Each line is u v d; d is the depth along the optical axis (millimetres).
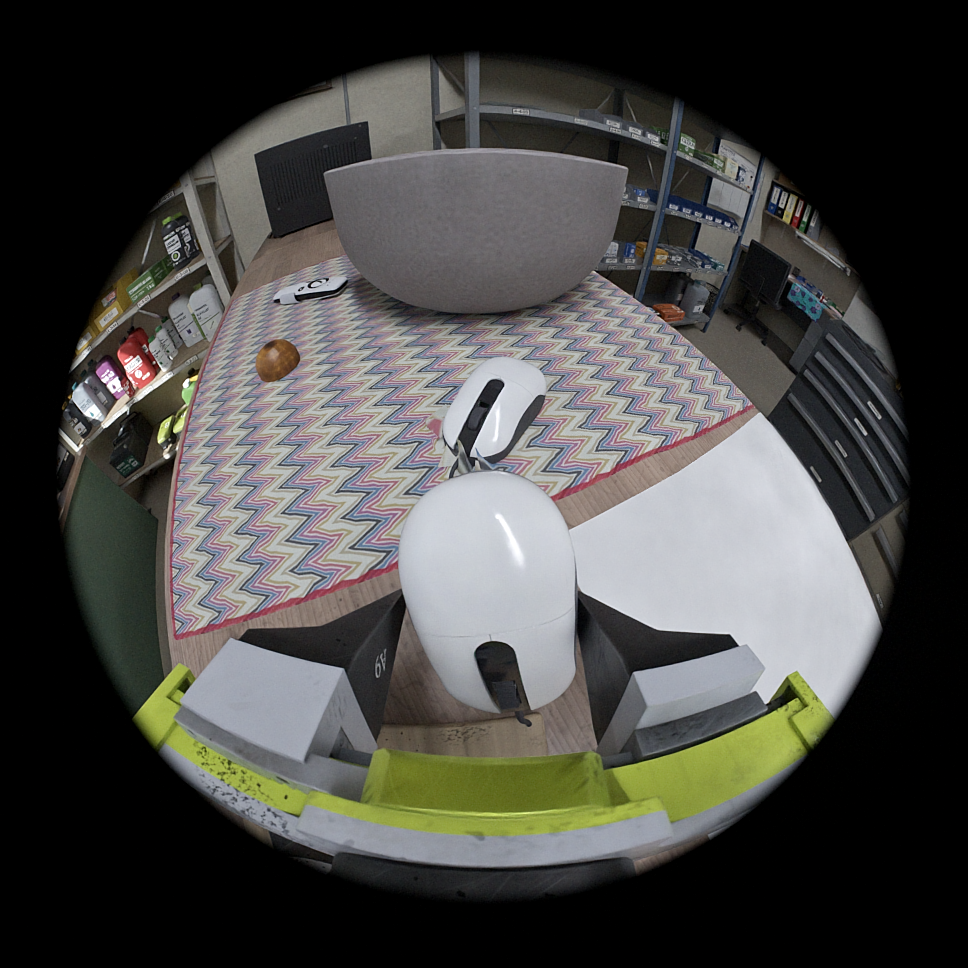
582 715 156
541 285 293
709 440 269
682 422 279
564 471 248
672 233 1636
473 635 98
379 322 366
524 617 96
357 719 66
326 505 232
